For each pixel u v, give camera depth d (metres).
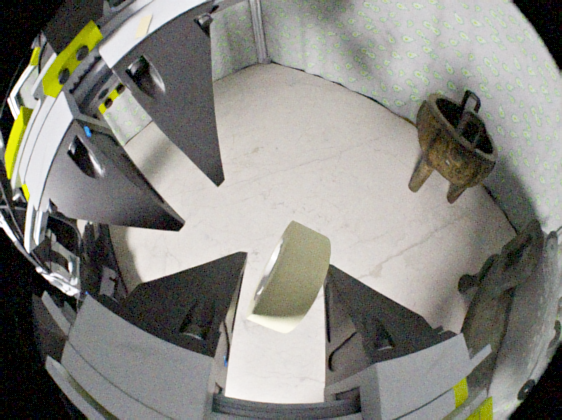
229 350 0.059
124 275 0.318
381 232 0.342
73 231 1.272
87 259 0.286
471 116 0.155
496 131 0.242
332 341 0.064
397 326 0.051
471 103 0.276
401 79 0.414
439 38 0.215
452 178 0.256
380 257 0.320
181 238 0.359
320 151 0.442
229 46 0.599
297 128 0.485
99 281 0.258
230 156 0.452
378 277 0.304
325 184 0.398
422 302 0.269
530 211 0.204
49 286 0.816
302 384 0.223
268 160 0.437
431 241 0.322
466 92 0.216
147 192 0.060
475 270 0.273
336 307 0.071
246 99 0.577
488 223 0.319
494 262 0.167
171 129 0.055
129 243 0.357
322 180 0.403
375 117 0.503
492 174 0.330
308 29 0.483
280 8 0.456
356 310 0.061
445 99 0.260
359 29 0.373
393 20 0.272
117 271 0.287
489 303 0.116
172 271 0.326
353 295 0.071
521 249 0.087
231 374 0.233
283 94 0.576
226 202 0.392
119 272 0.314
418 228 0.339
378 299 0.069
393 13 0.250
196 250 0.346
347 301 0.067
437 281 0.282
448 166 0.246
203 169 0.068
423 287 0.282
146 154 0.498
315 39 0.513
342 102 0.542
